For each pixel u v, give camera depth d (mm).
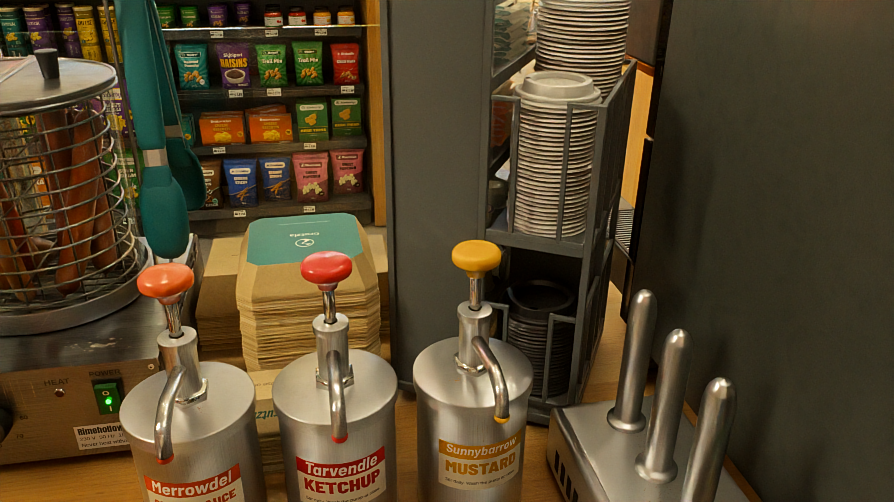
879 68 475
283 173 3420
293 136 3413
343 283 758
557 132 669
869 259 497
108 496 714
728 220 665
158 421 509
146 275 551
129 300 800
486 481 650
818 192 542
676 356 577
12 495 714
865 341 507
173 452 567
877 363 497
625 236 960
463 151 691
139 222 3291
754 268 630
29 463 754
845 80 506
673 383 588
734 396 519
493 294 822
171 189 743
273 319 758
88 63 801
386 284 948
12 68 758
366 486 630
